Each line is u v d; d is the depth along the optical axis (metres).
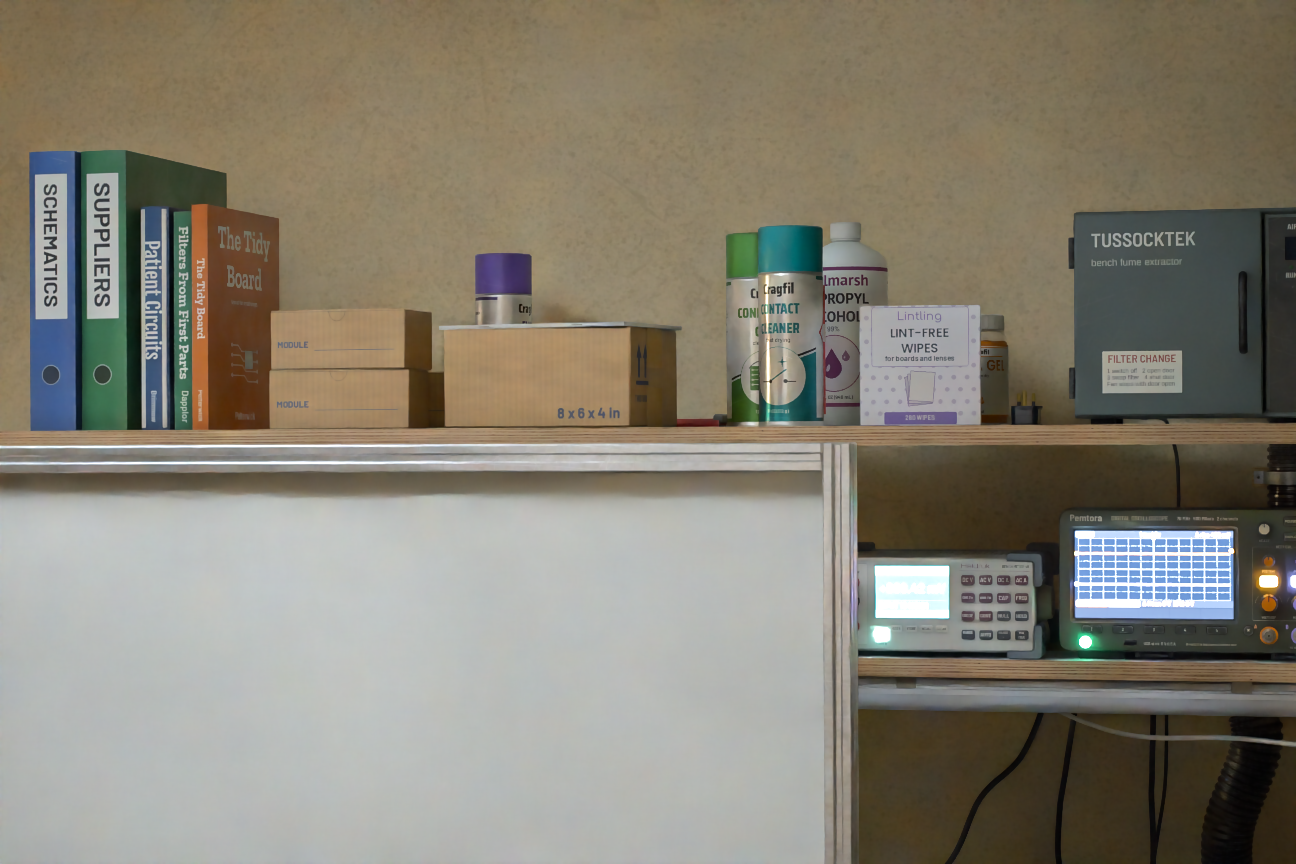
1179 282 2.441
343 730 1.889
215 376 2.687
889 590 2.584
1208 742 2.917
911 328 2.520
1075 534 2.549
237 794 1.910
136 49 3.230
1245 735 2.806
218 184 2.921
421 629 1.874
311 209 3.174
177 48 3.216
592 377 2.586
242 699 1.909
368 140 3.156
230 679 1.912
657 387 2.654
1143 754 2.935
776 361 2.551
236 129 3.197
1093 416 2.469
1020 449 2.968
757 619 1.810
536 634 1.851
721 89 3.051
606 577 1.838
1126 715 2.939
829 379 2.689
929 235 2.993
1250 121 2.906
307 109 3.175
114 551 1.936
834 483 1.780
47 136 3.259
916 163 2.996
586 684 1.842
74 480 1.944
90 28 3.245
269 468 1.882
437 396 2.786
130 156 2.705
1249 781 2.804
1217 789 2.826
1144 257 2.449
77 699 1.944
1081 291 2.463
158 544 1.927
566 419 2.595
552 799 1.848
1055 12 2.958
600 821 1.839
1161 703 2.528
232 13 3.199
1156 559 2.530
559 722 1.847
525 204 3.109
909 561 2.578
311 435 2.605
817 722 1.799
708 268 3.055
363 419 2.647
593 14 3.088
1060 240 2.957
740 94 3.046
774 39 3.036
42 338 2.702
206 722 1.917
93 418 2.700
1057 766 2.958
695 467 1.801
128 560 1.933
